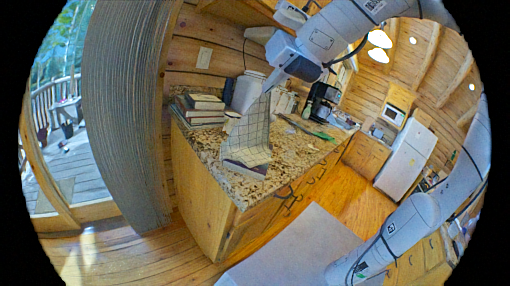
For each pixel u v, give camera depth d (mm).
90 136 293
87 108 246
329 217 450
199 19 455
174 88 567
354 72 2568
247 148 382
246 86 673
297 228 386
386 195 2023
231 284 231
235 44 669
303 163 453
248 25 573
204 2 348
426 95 1428
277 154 458
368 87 2564
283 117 914
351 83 2763
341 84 2380
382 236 156
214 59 640
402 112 1987
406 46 1146
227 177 302
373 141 2303
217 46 618
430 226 69
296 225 396
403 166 1717
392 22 931
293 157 471
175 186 856
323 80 1902
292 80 1179
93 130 306
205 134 442
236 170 328
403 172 1717
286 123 833
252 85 659
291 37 181
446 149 1113
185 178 599
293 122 862
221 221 399
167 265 589
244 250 887
